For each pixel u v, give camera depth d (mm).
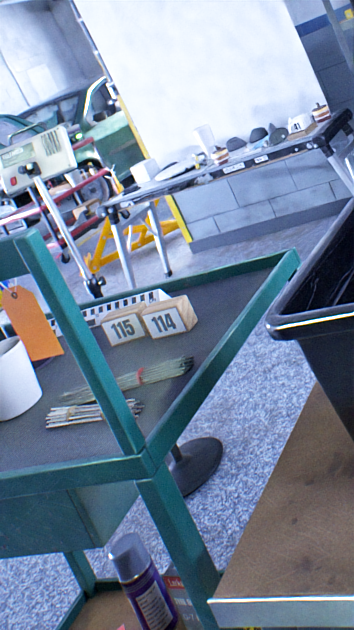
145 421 849
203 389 854
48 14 14433
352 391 672
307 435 845
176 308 1050
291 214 4230
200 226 4500
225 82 3855
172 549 766
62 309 710
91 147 7621
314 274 756
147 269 4693
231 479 2113
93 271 5066
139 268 4801
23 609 1987
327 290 764
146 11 3878
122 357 1073
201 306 1140
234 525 1920
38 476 803
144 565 1390
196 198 4440
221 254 4322
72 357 1166
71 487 790
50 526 873
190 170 3731
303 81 3693
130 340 1119
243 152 3601
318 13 3766
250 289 1121
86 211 6461
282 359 2685
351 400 677
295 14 3813
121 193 3954
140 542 1399
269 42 3687
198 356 961
